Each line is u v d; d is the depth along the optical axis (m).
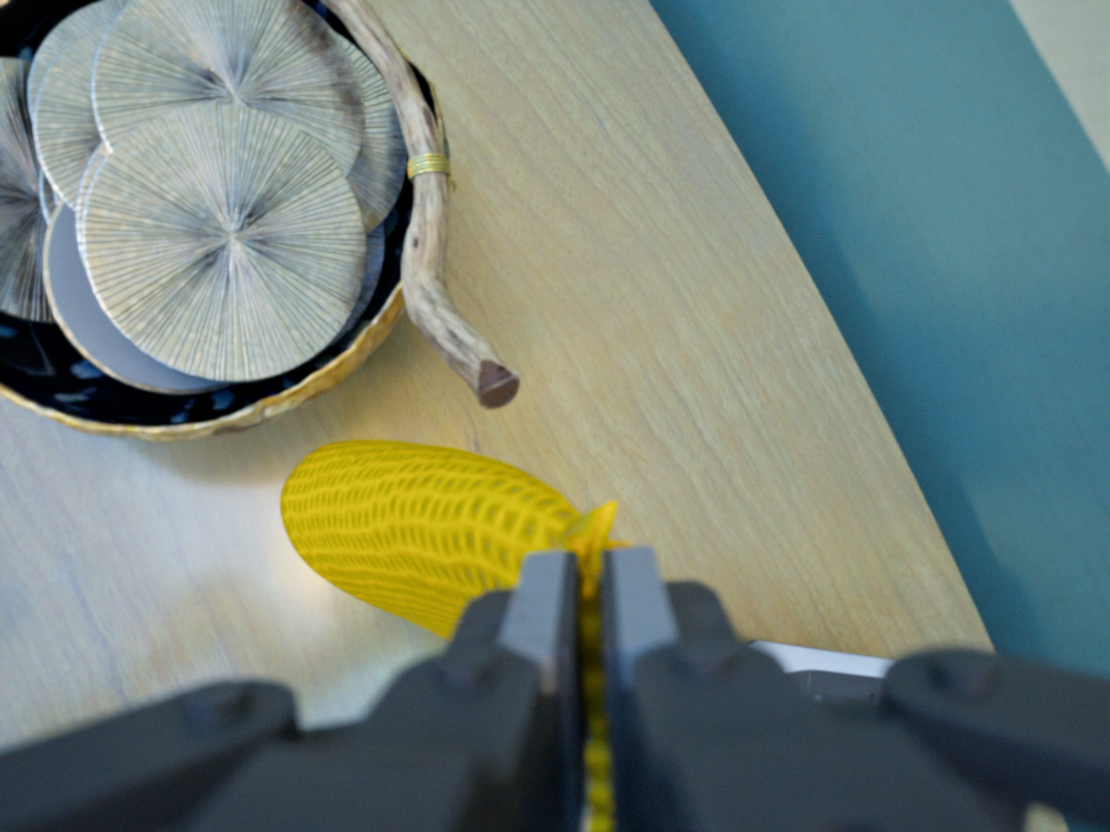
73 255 0.272
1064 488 0.392
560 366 0.406
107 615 0.342
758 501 0.414
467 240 0.409
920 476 0.504
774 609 0.405
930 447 0.483
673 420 0.413
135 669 0.341
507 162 0.421
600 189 0.429
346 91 0.297
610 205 0.428
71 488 0.349
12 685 0.327
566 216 0.422
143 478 0.356
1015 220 0.353
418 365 0.392
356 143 0.299
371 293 0.315
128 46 0.253
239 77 0.275
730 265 0.436
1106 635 0.399
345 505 0.222
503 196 0.417
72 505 0.348
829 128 0.442
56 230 0.269
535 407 0.400
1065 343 0.356
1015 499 0.431
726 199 0.444
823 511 0.421
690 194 0.439
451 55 0.427
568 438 0.400
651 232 0.430
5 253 0.271
